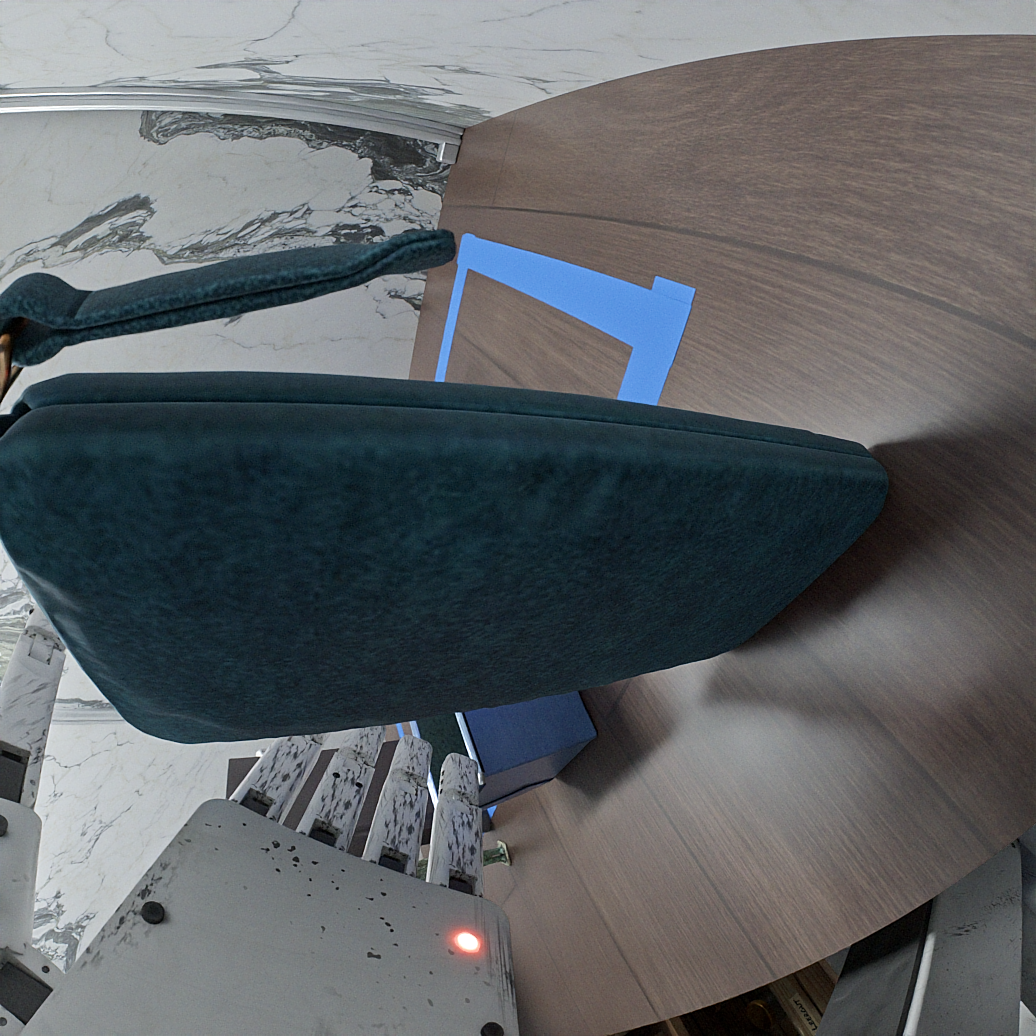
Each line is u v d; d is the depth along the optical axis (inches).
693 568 3.95
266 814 4.32
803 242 5.56
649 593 4.00
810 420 5.81
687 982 7.10
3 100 8.63
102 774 21.78
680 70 6.93
